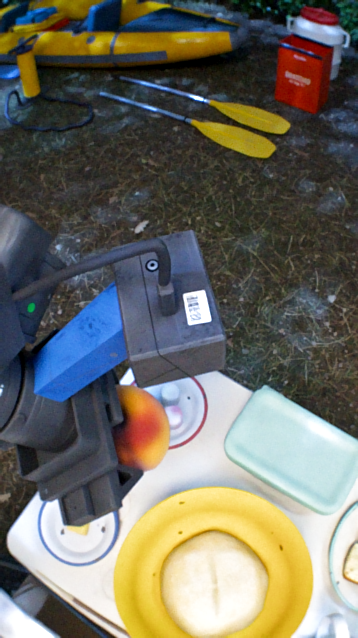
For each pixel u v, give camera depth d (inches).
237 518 23.01
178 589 20.21
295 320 63.63
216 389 28.93
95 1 113.89
